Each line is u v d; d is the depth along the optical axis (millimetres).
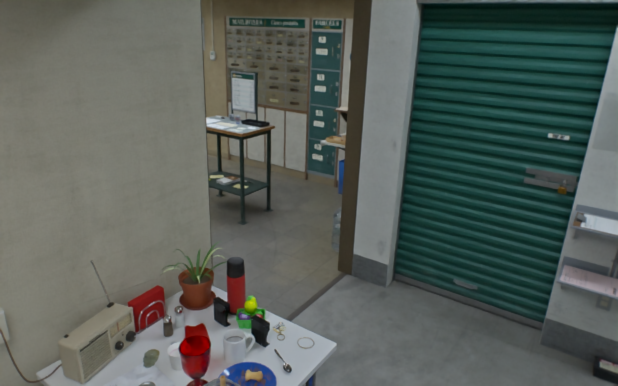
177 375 1540
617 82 2313
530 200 2857
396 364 2679
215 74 6258
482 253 3126
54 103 1411
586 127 2569
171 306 1911
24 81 1326
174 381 1514
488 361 2727
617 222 2418
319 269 3697
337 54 5104
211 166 6252
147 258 1852
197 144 1945
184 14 1744
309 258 3866
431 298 3348
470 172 3014
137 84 1640
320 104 5406
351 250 3557
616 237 2260
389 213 3276
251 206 4927
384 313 3154
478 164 2984
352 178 3377
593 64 2486
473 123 2918
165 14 1674
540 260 2916
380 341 2871
